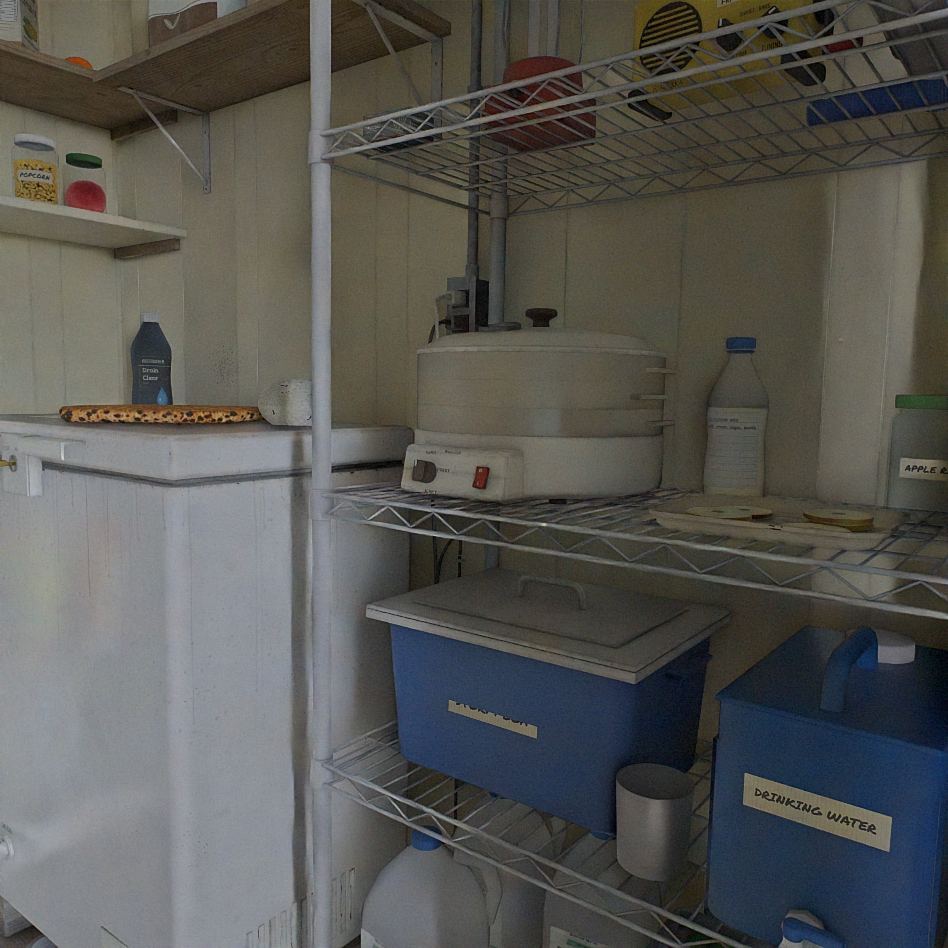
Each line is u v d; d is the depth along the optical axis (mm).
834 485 1041
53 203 1680
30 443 1137
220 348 1806
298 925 1226
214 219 1784
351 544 1250
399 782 1386
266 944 1178
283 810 1183
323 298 1004
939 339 957
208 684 1063
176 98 1678
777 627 1099
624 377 931
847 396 1023
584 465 921
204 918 1088
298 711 1191
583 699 892
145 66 1511
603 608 1041
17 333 1851
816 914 700
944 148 939
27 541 1251
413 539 1495
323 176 989
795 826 705
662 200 1153
